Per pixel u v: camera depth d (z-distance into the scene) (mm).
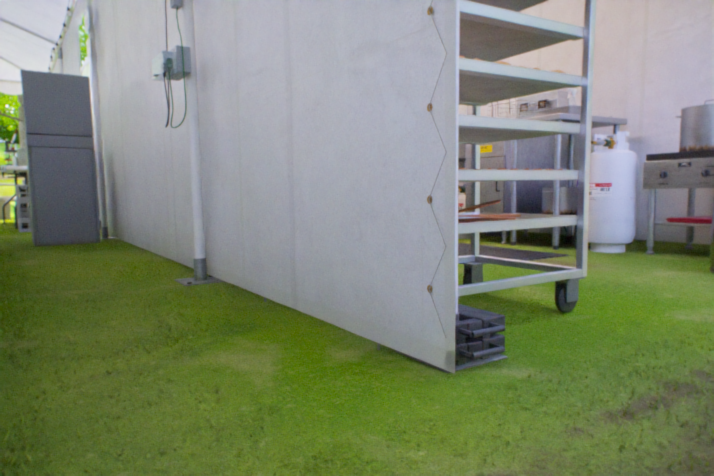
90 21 4932
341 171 1500
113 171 4776
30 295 2285
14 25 7179
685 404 1053
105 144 5020
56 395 1147
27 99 4304
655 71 3816
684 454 860
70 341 1561
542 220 1689
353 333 1586
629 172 3340
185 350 1446
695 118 3144
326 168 1574
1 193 27310
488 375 1216
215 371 1273
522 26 1600
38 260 3454
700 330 1567
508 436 913
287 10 1721
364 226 1414
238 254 2259
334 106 1511
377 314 1393
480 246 3835
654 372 1219
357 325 1476
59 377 1258
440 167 1142
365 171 1394
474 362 1293
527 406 1044
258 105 1963
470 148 4210
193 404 1079
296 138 1725
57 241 4480
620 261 3016
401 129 1261
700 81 3589
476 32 1659
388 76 1290
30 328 1723
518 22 1568
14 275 2847
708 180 3000
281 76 1787
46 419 1011
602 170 3370
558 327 1621
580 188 1764
